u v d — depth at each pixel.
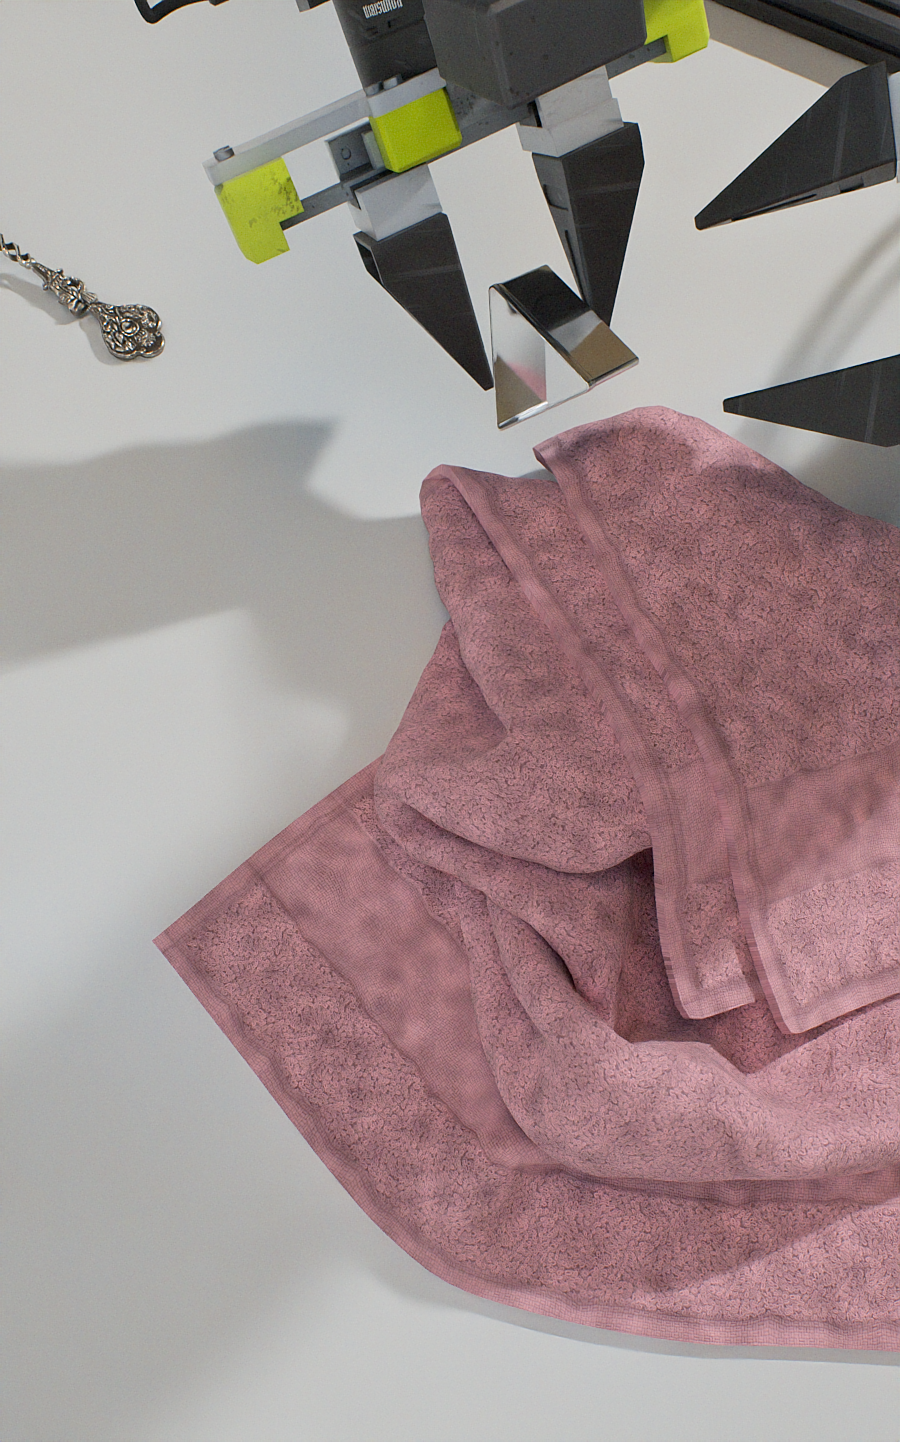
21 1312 0.376
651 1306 0.373
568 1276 0.375
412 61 0.349
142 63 0.533
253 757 0.433
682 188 0.513
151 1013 0.404
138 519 0.463
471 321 0.394
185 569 0.456
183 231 0.505
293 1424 0.366
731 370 0.485
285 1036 0.398
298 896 0.413
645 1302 0.373
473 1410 0.368
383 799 0.384
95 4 0.543
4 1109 0.395
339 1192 0.387
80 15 0.541
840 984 0.391
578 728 0.376
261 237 0.363
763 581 0.410
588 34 0.297
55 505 0.465
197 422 0.477
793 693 0.401
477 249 0.503
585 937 0.369
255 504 0.465
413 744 0.392
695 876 0.375
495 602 0.408
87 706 0.439
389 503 0.466
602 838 0.365
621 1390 0.370
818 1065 0.385
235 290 0.496
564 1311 0.372
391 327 0.491
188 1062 0.399
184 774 0.431
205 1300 0.377
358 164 0.387
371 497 0.466
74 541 0.460
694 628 0.400
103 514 0.464
